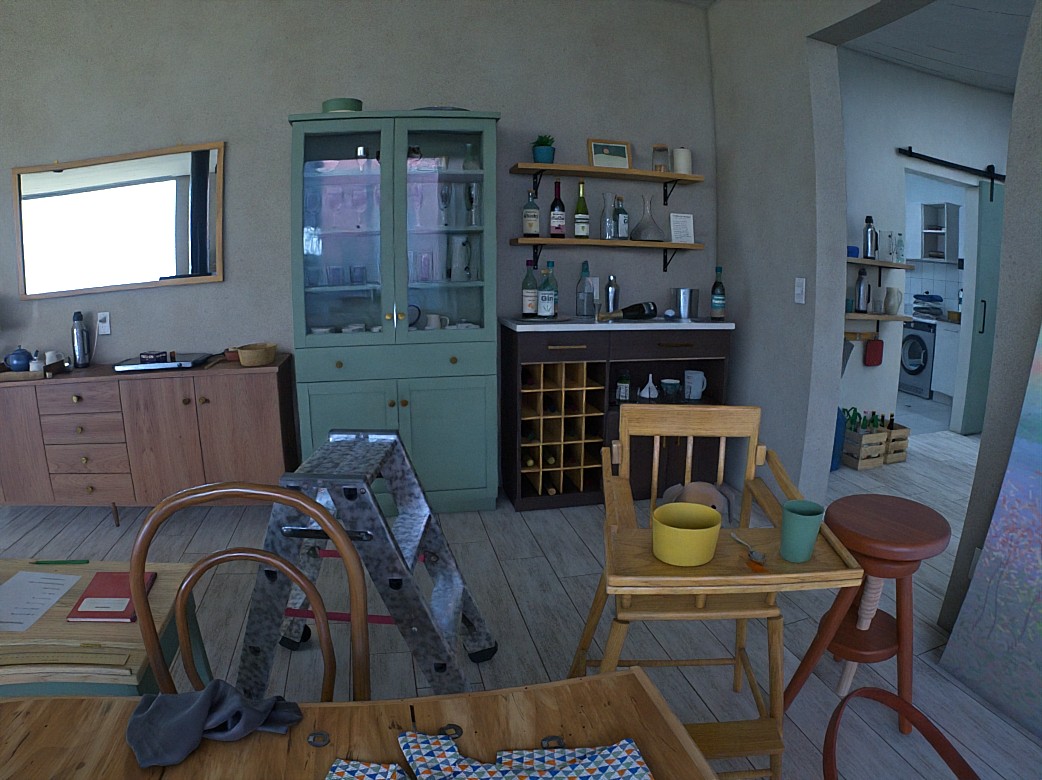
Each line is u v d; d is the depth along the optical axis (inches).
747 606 45.89
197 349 117.79
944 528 50.13
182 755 19.10
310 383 109.48
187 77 105.27
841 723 55.79
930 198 228.69
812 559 37.13
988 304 157.76
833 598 83.32
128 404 100.63
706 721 60.21
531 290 122.23
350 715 23.63
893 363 154.47
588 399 130.00
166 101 105.40
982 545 64.49
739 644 61.18
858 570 33.67
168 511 33.50
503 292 128.51
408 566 55.17
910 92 139.32
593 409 124.25
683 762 20.46
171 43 102.66
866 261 135.07
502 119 120.99
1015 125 56.58
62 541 96.96
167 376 100.96
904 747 50.36
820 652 56.02
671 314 122.19
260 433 107.09
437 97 117.41
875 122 138.68
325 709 23.87
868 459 140.42
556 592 91.50
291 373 122.97
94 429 99.87
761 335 120.72
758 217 117.81
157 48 102.19
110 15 98.32
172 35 102.29
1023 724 51.50
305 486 52.55
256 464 108.02
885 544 48.96
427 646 55.86
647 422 55.66
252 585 90.27
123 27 99.46
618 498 51.45
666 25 122.93
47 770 17.90
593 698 25.10
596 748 21.61
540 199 126.05
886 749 50.51
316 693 65.62
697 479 127.22
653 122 127.25
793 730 56.27
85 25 97.67
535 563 101.12
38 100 98.69
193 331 116.89
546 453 123.94
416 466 116.91
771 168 110.85
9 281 104.77
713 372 128.83
